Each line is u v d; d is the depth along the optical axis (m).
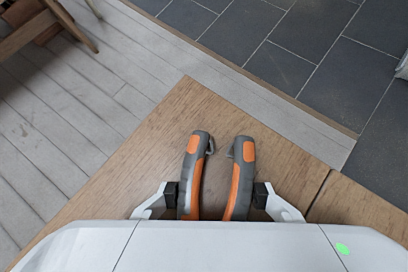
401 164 0.859
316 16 1.161
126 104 1.030
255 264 0.078
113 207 0.157
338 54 1.065
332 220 0.146
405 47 1.055
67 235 0.094
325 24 1.138
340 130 0.923
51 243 0.090
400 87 0.980
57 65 1.137
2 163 0.954
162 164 0.167
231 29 1.166
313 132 0.926
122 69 1.108
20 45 0.933
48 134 0.993
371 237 0.090
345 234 0.091
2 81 1.115
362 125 0.926
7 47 0.900
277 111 0.972
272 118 0.961
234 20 1.188
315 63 1.055
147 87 1.059
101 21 1.237
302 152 0.164
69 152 0.955
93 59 1.141
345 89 0.993
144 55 1.134
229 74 1.060
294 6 1.197
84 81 1.092
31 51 1.178
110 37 1.191
